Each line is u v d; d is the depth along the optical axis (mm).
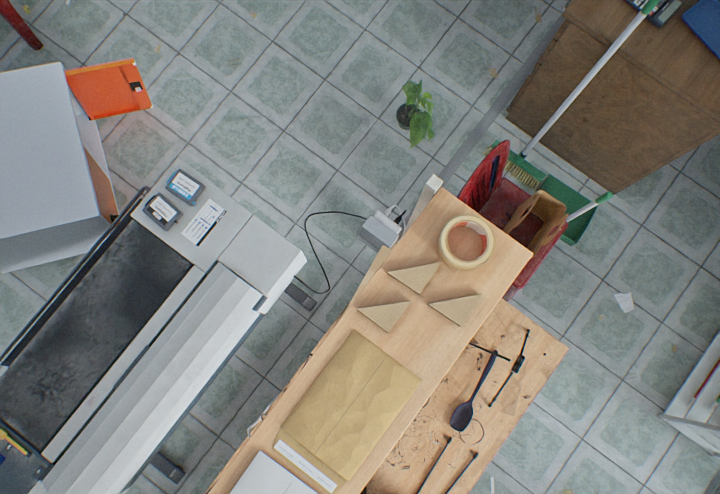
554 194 2869
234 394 2738
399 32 2981
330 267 2820
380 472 1876
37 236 2374
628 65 2058
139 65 2951
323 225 2847
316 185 2873
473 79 2950
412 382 1239
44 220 2311
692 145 2199
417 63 2960
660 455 2711
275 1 3000
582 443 2716
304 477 1220
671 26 2029
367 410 1231
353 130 2912
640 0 2022
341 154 2895
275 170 2882
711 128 2061
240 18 2987
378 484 1871
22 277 2806
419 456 1883
